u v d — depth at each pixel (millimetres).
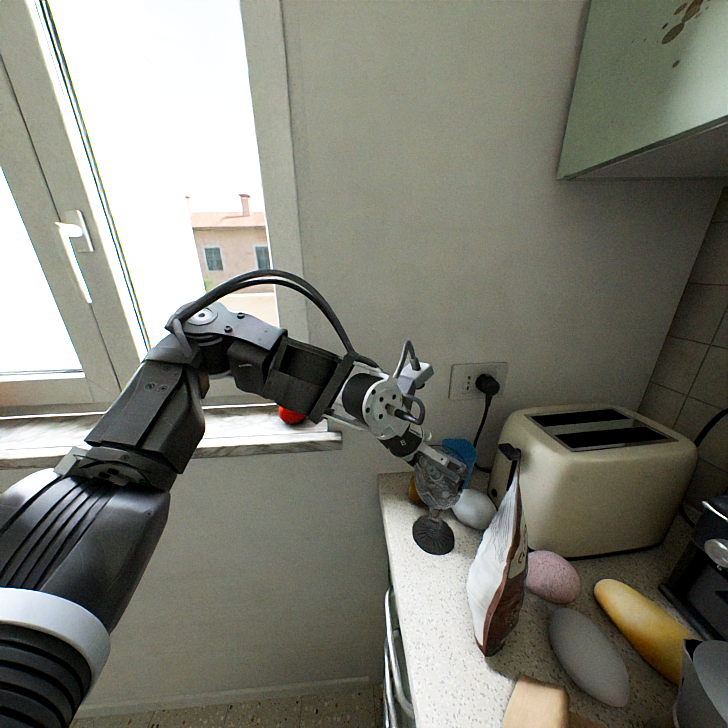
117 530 177
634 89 303
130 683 850
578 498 384
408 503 543
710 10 239
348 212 435
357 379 319
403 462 616
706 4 242
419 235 454
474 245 464
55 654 131
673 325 533
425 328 510
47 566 157
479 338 524
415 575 419
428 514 518
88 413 729
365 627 825
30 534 161
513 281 490
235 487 611
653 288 511
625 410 492
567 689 305
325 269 463
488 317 510
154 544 209
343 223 440
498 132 411
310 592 752
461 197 438
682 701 234
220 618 767
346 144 404
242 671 865
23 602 132
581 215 458
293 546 687
